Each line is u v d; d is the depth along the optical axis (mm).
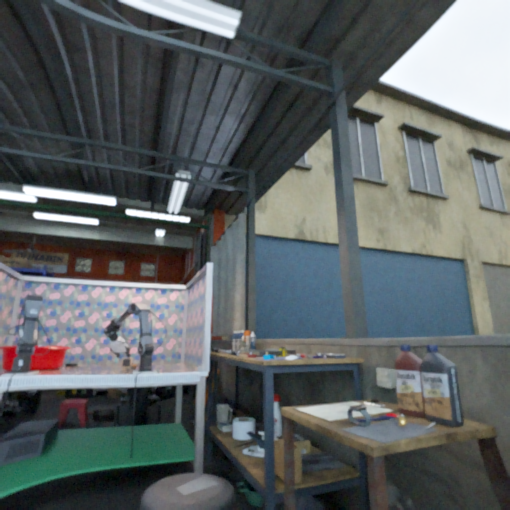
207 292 2011
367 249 7109
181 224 5610
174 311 2859
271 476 1327
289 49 2185
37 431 1903
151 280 9175
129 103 2954
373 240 7118
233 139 3524
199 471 1762
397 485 1363
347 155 2103
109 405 4431
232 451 1834
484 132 10058
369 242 7061
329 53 2392
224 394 4011
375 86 8305
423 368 983
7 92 2837
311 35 2208
